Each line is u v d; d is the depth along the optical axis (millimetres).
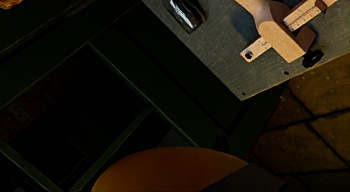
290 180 2311
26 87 810
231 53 507
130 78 954
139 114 938
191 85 1065
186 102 1020
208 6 466
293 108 1742
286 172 2263
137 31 1033
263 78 504
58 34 894
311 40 383
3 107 778
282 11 378
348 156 1752
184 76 1063
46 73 845
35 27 826
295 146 1979
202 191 74
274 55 456
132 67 969
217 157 101
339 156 1806
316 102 1607
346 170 1856
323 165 1945
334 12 359
